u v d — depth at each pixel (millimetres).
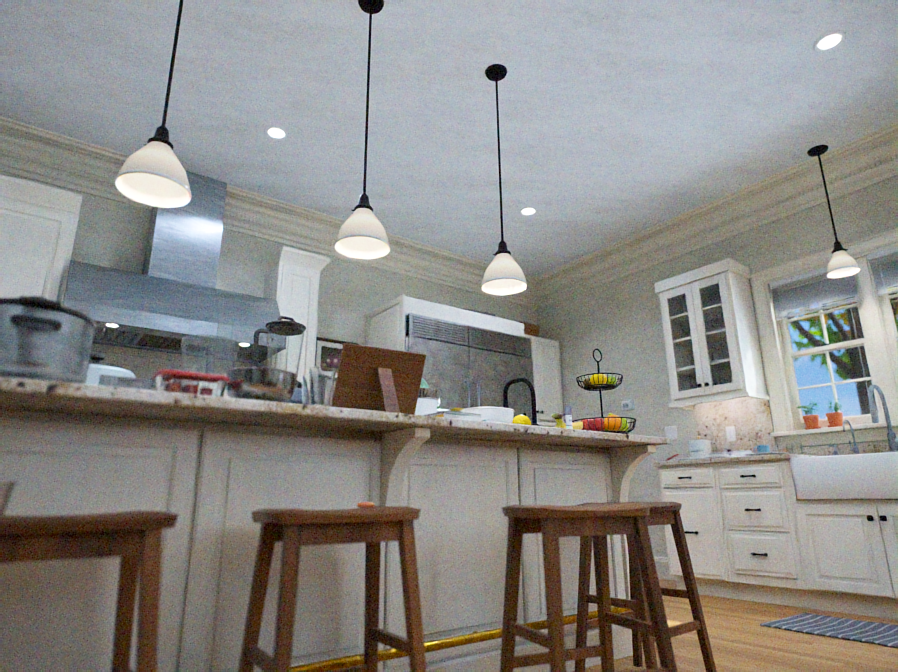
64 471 1444
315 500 1815
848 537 3306
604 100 3502
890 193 3942
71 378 1354
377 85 3354
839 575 3313
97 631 1411
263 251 4741
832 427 3935
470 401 4723
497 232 5220
